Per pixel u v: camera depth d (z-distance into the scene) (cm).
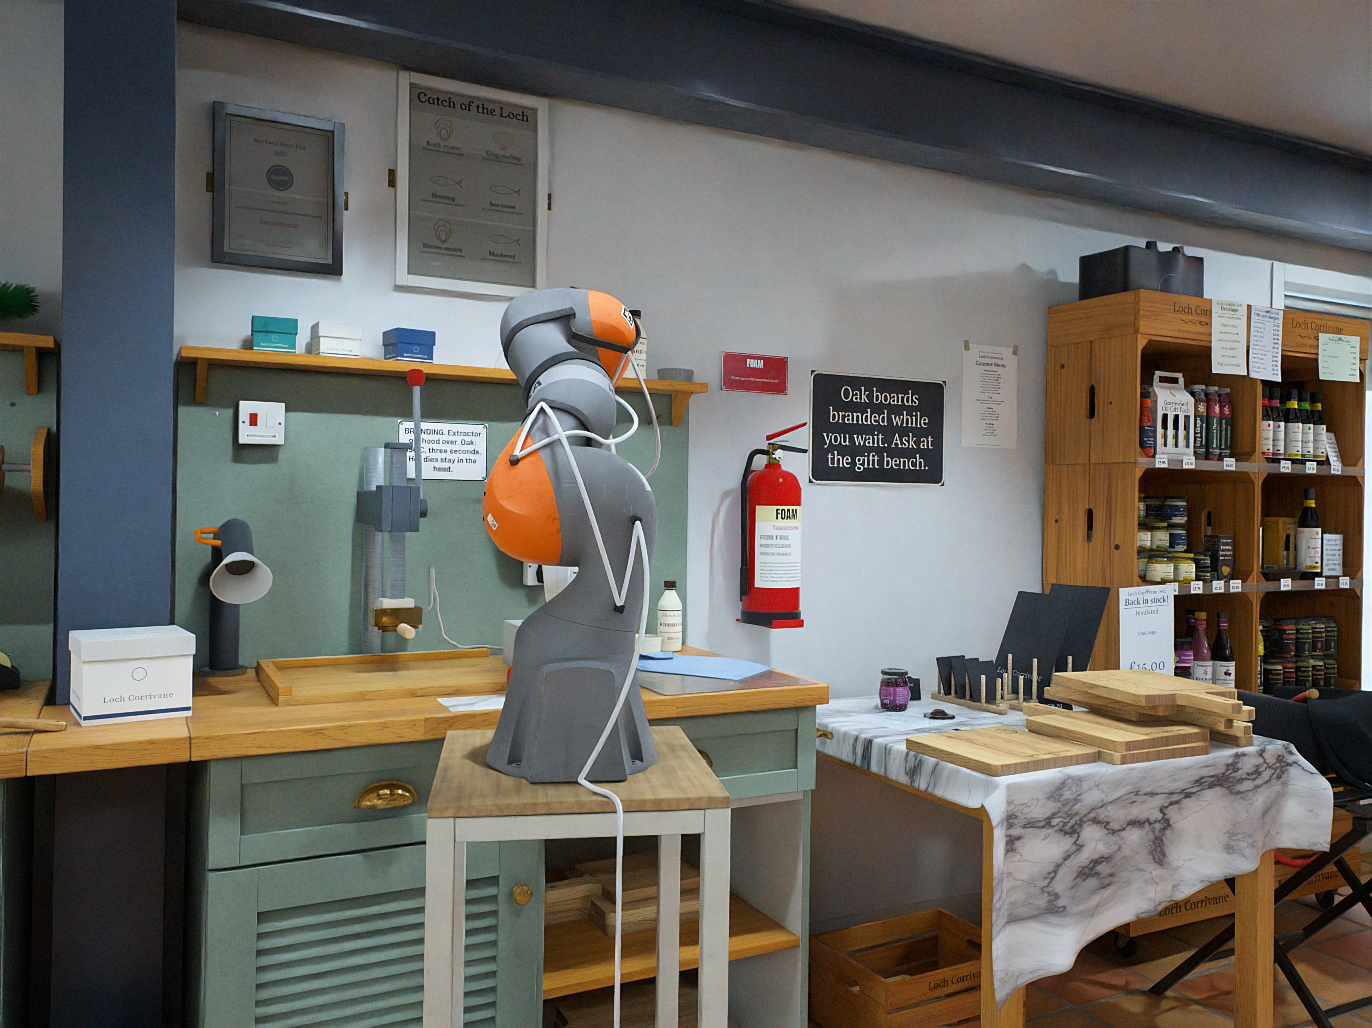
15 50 206.9
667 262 270.3
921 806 308.6
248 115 223.8
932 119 289.3
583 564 151.2
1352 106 331.6
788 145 286.3
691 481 273.9
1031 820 203.4
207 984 166.3
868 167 298.3
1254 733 277.2
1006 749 216.4
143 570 191.4
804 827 218.5
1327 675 341.8
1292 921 335.3
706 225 275.2
